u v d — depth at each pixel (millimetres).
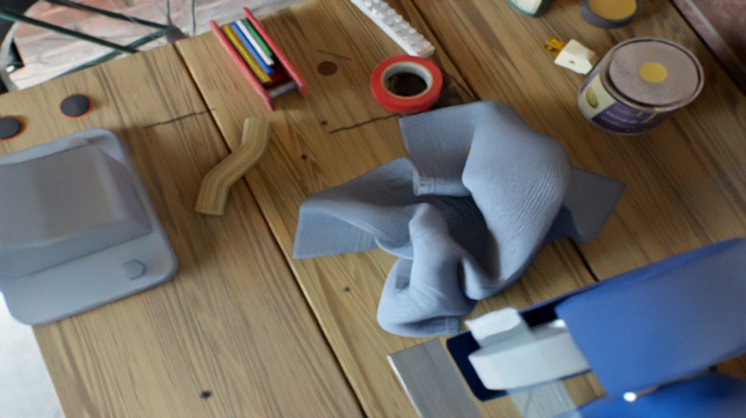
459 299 460
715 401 313
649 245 509
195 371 483
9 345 1346
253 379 481
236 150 519
